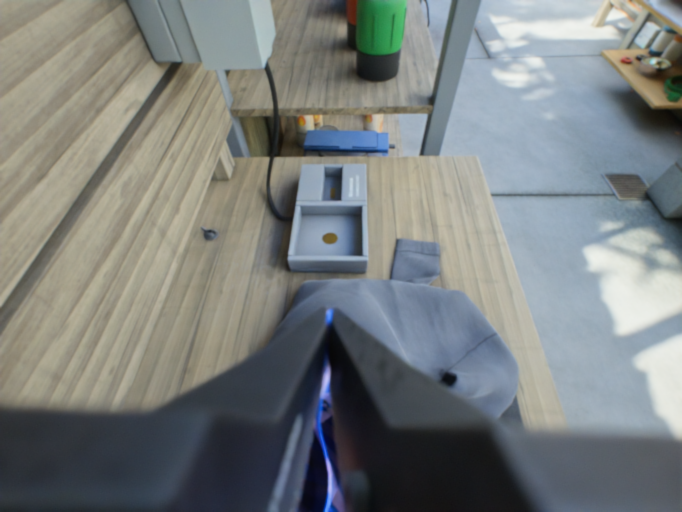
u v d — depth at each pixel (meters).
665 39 2.017
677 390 1.134
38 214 0.211
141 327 0.315
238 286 0.455
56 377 0.225
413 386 0.051
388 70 0.612
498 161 1.867
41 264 0.220
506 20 2.993
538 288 1.385
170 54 0.324
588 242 1.513
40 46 0.211
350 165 0.543
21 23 0.199
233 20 0.295
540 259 1.469
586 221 1.586
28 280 0.212
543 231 1.561
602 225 1.568
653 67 1.899
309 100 0.599
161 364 0.395
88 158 0.250
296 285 0.452
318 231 0.492
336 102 0.591
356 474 0.050
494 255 0.468
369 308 0.365
